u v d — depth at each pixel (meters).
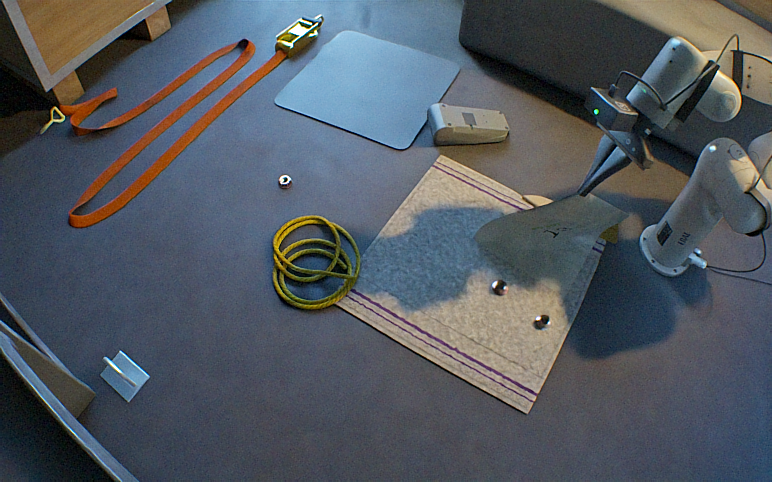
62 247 0.957
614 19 0.995
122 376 0.763
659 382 0.812
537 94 1.229
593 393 0.806
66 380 0.701
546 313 0.890
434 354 0.847
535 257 0.953
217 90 1.221
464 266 0.944
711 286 0.922
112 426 0.760
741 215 0.678
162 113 1.177
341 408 0.797
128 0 1.193
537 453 0.752
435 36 1.357
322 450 0.758
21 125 1.172
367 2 1.455
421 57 1.292
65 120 1.175
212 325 0.873
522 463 0.744
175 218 1.001
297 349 0.853
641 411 0.783
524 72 1.278
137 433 0.757
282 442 0.763
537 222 0.904
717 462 0.718
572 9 1.041
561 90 1.243
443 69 1.265
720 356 0.834
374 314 0.888
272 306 0.897
